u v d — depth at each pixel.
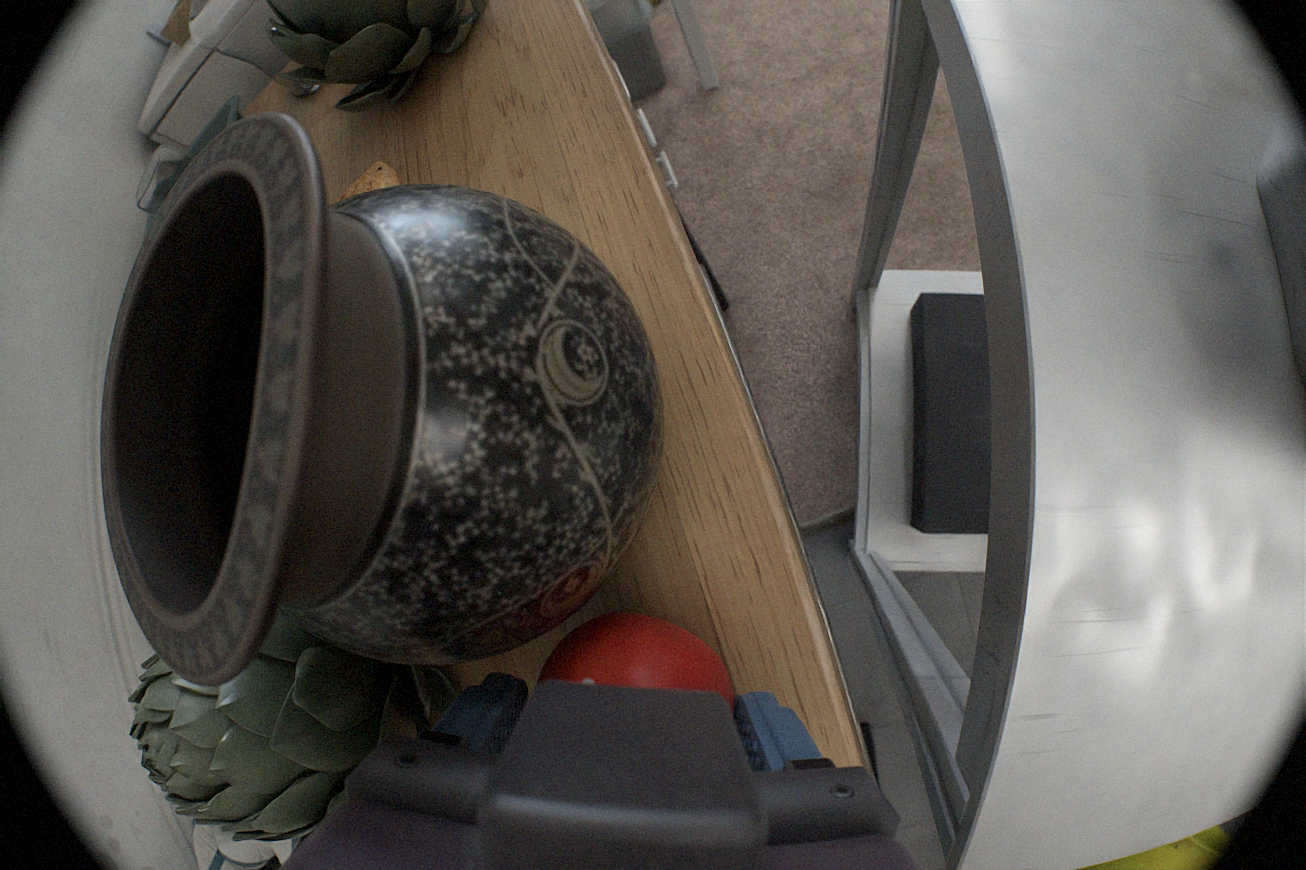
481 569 0.086
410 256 0.083
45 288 0.217
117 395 0.075
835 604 0.973
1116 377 0.145
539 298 0.092
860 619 0.954
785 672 0.157
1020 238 0.160
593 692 0.072
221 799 0.093
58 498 0.210
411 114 0.238
